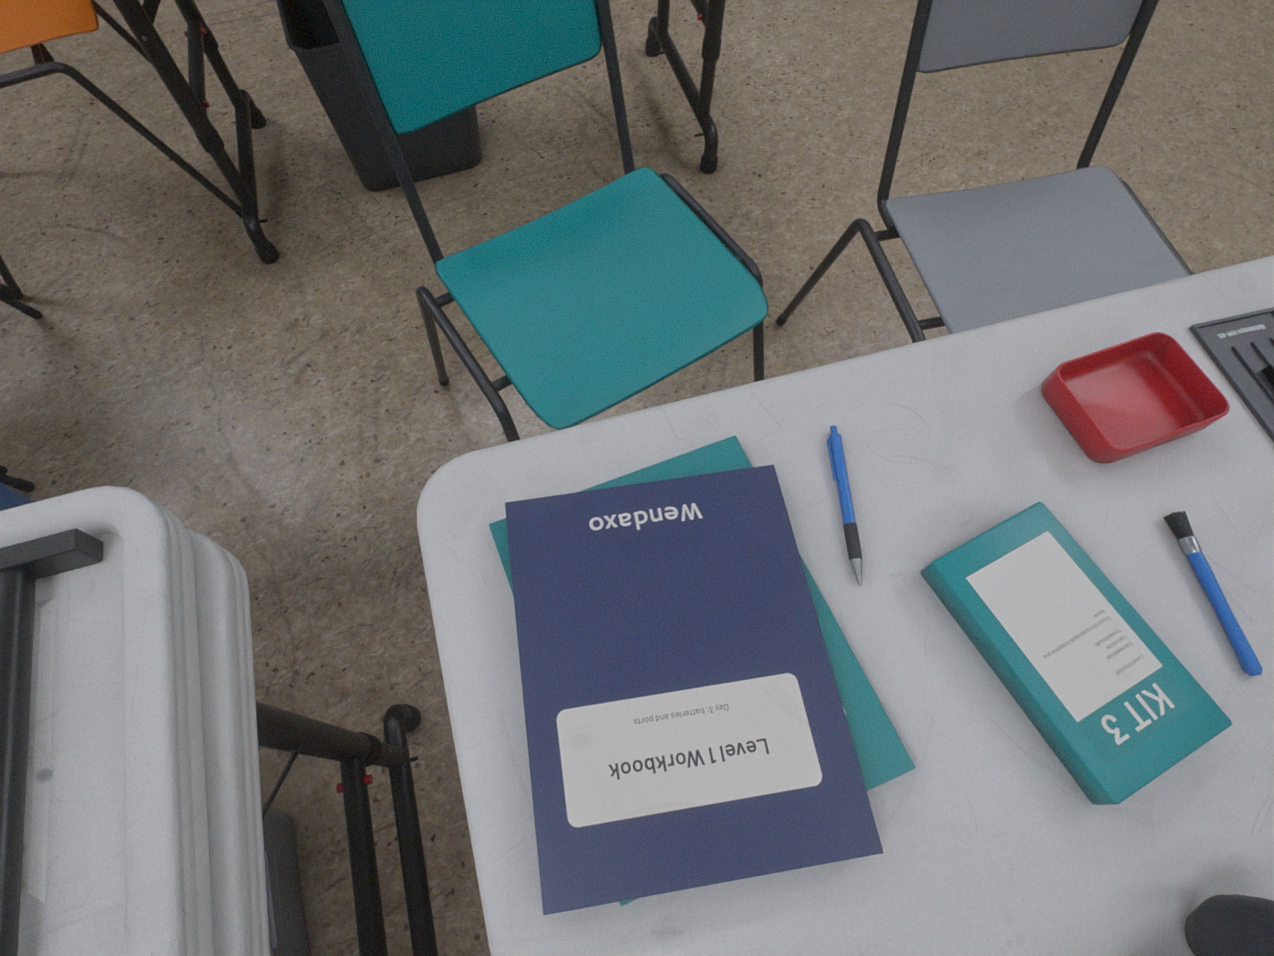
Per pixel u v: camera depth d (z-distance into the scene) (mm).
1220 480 576
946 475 578
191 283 1612
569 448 588
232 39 2000
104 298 1593
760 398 610
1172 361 608
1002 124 1851
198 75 1439
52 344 1537
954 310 1005
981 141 1823
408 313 1576
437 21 895
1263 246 1668
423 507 565
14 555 483
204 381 1496
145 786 432
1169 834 463
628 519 534
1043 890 449
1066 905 445
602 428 596
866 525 558
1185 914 443
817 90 1909
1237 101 1893
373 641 1256
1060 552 522
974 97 1898
